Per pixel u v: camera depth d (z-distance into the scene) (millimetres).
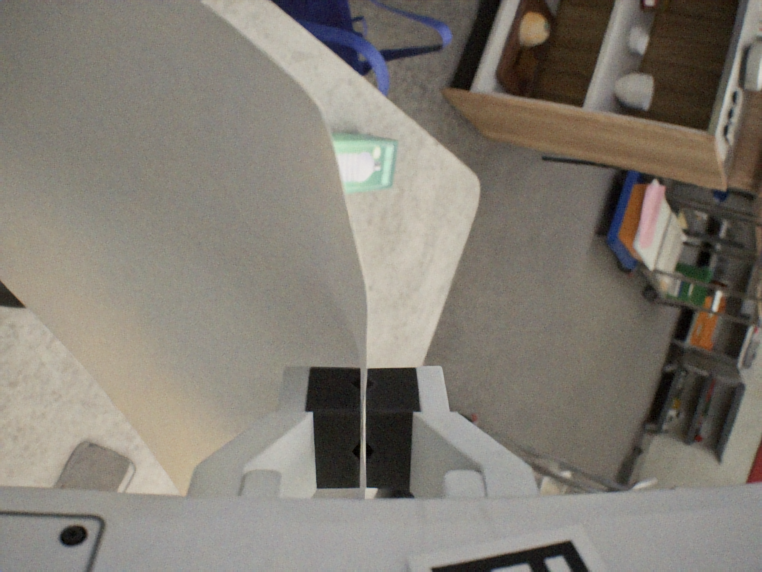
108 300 241
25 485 599
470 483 106
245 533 85
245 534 85
